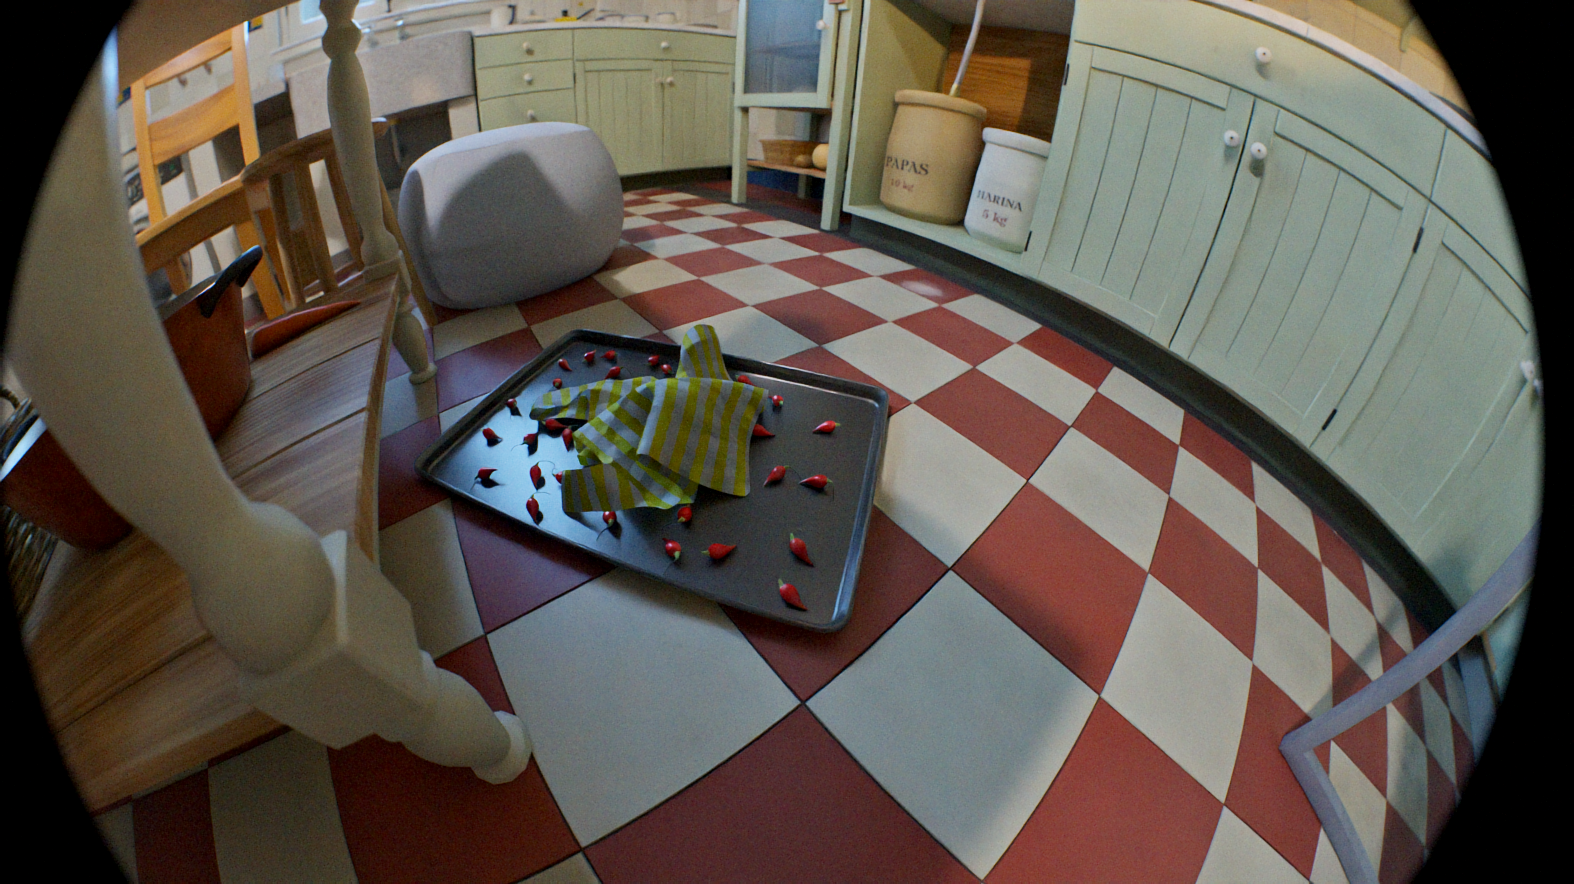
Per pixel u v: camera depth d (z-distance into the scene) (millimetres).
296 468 177
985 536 431
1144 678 292
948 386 655
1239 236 461
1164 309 651
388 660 122
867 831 225
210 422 169
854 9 894
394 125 1144
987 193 965
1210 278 544
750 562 397
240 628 66
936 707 295
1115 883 160
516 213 690
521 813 210
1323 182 271
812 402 595
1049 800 226
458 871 164
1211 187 467
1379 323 257
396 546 362
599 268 987
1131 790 216
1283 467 539
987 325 866
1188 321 616
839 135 1168
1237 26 251
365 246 427
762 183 2138
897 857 209
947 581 388
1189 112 432
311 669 88
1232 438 628
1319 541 399
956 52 1055
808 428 551
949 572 396
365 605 125
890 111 1108
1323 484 454
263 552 79
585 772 243
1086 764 242
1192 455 568
